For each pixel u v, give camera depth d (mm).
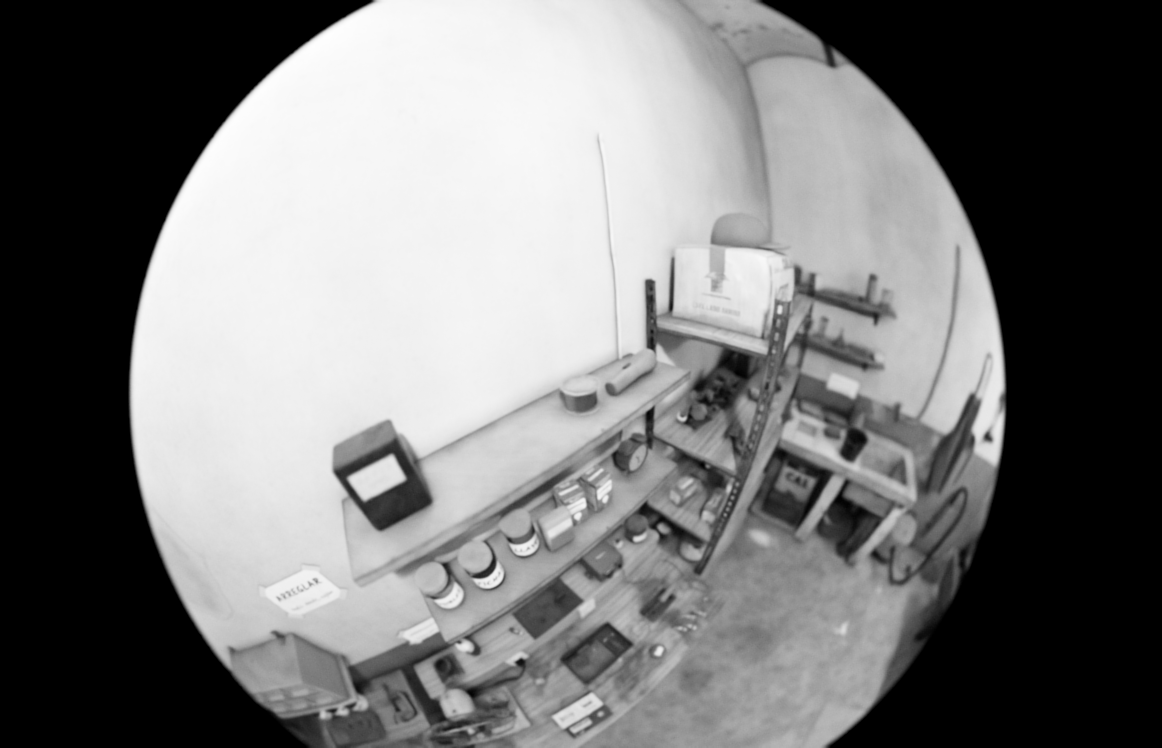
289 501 335
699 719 753
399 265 376
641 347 849
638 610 927
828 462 1273
